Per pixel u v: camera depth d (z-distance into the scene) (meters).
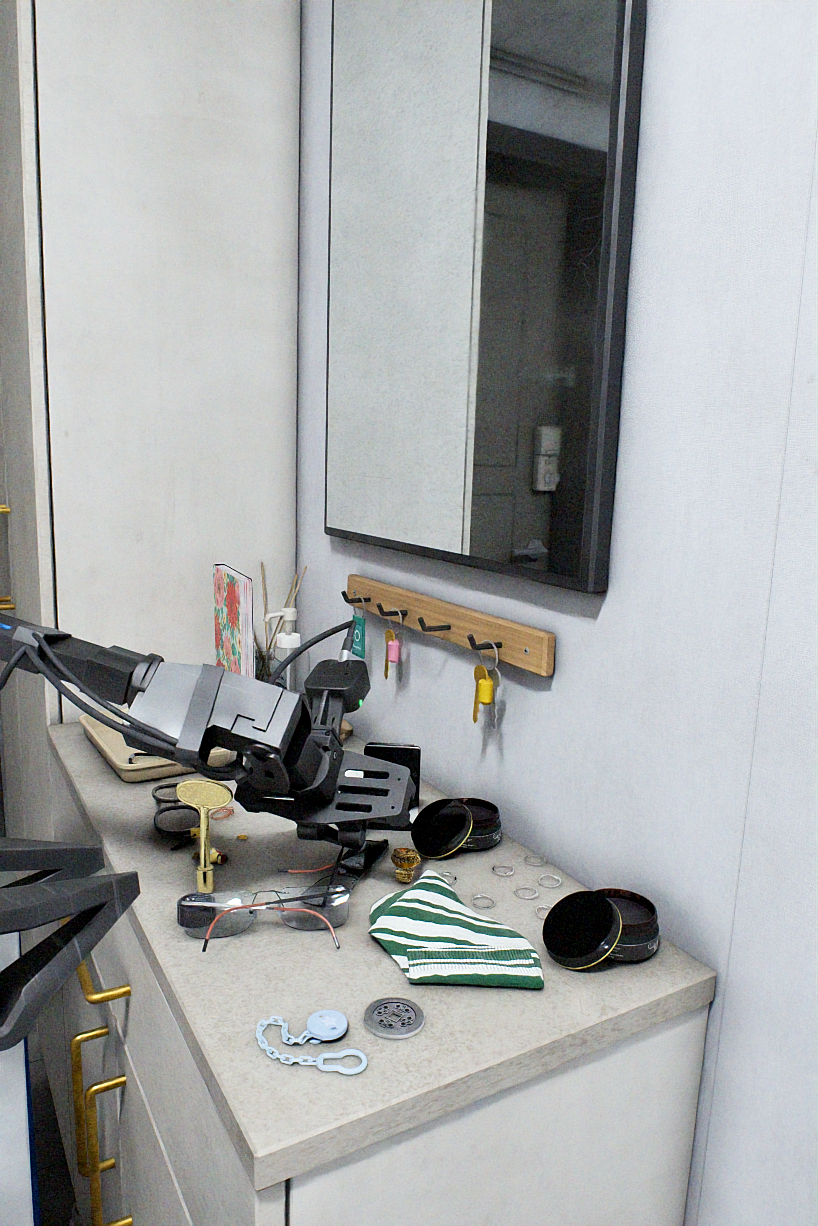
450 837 0.781
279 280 1.185
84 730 1.085
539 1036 0.549
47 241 1.034
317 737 0.695
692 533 0.622
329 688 0.716
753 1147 0.608
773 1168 0.593
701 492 0.613
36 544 1.108
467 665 0.892
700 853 0.635
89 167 1.043
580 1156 0.589
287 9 1.126
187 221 1.111
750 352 0.569
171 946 0.636
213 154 1.112
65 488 1.094
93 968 0.922
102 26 1.022
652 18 0.620
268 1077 0.505
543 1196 0.577
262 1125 0.468
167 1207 0.669
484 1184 0.545
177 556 1.181
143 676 0.612
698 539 0.618
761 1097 0.599
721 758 0.612
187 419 1.156
